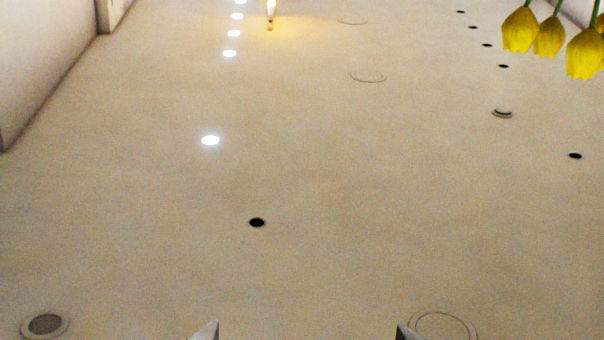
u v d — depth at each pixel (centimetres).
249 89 419.6
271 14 540.9
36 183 308.5
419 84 443.5
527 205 316.5
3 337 223.8
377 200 312.6
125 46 473.8
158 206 297.5
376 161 346.1
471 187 328.3
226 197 307.3
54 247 267.6
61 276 252.4
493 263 274.9
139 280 252.7
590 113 416.6
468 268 270.9
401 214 303.2
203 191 310.7
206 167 330.4
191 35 503.3
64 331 227.2
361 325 238.1
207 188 313.2
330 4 599.9
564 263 277.9
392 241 284.3
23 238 271.7
